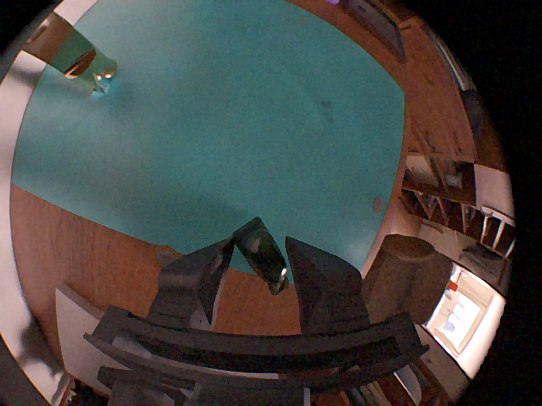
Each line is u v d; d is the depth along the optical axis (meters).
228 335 0.060
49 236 0.138
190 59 0.105
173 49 0.098
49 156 0.112
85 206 0.135
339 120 0.132
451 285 1.138
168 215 0.147
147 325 0.062
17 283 0.141
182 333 0.059
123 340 0.060
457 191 0.364
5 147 0.072
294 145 0.139
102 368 0.187
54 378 0.187
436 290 0.619
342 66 0.110
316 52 0.105
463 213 0.372
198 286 0.079
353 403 0.495
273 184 0.148
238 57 0.108
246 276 0.174
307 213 0.159
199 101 0.120
